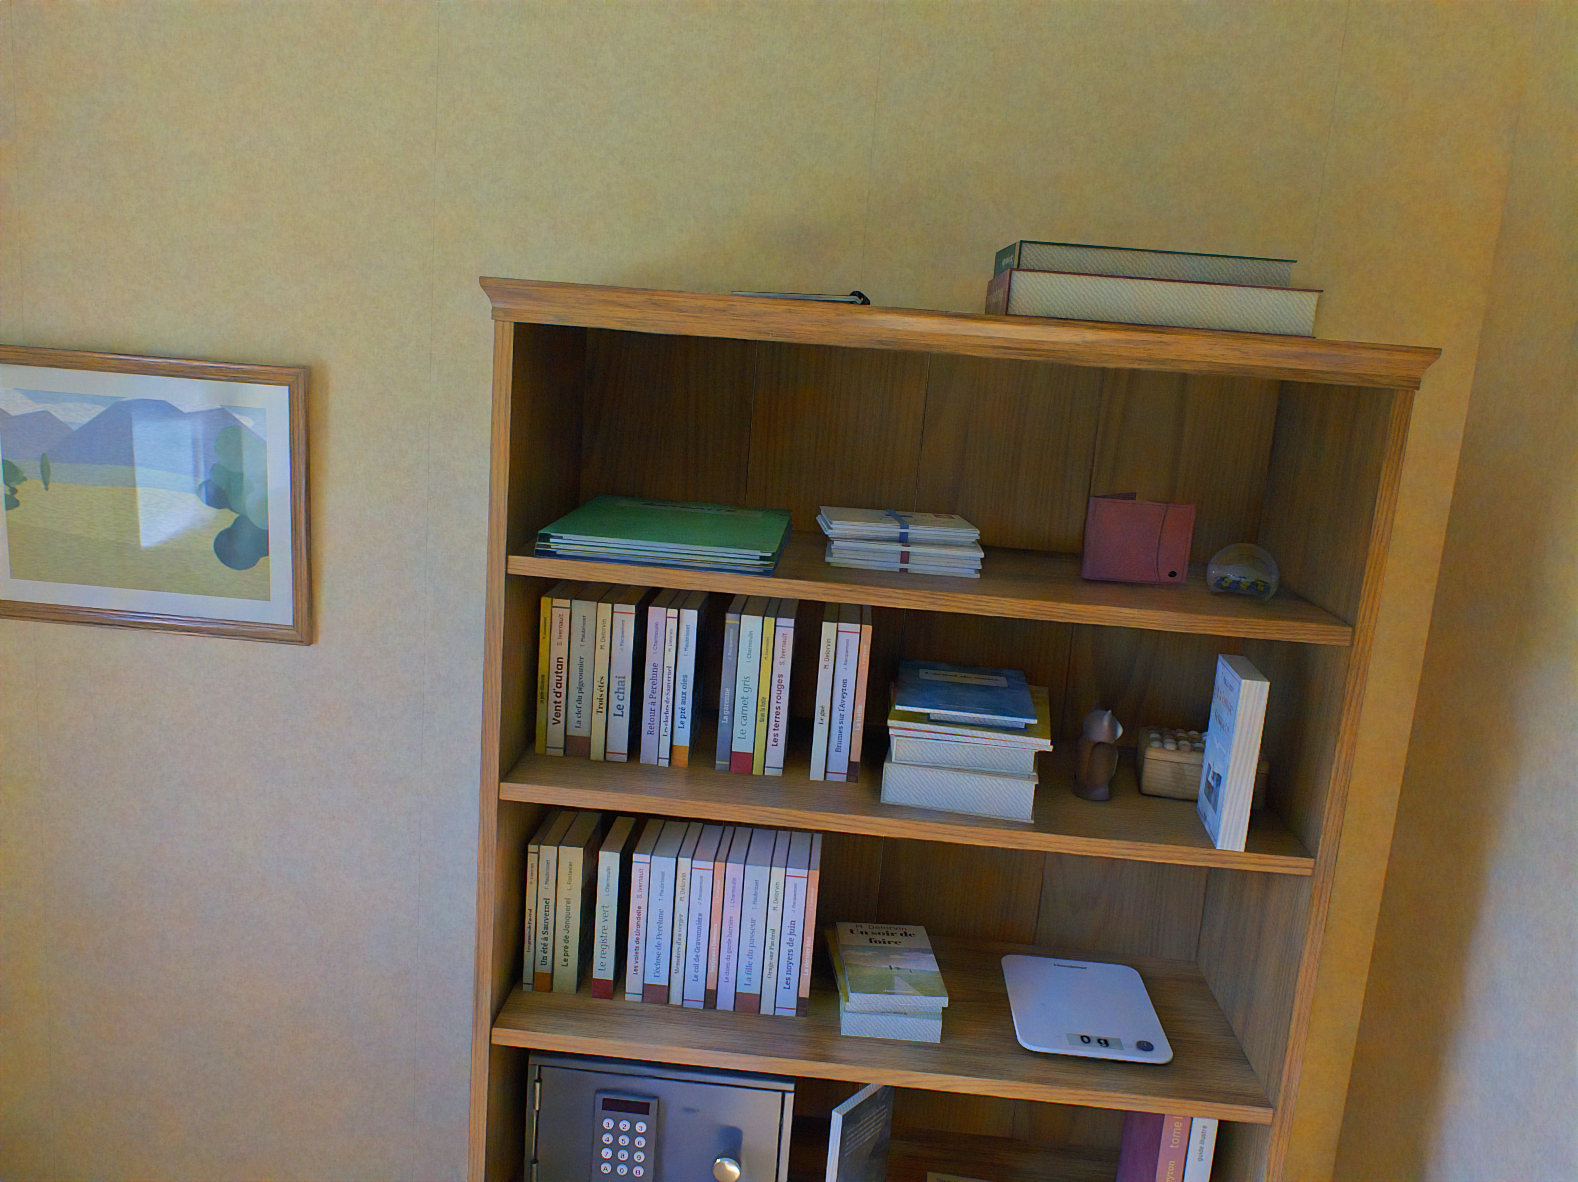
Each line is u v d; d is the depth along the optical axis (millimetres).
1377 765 1673
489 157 1600
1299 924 1354
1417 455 1597
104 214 1644
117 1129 1894
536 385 1379
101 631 1750
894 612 1645
